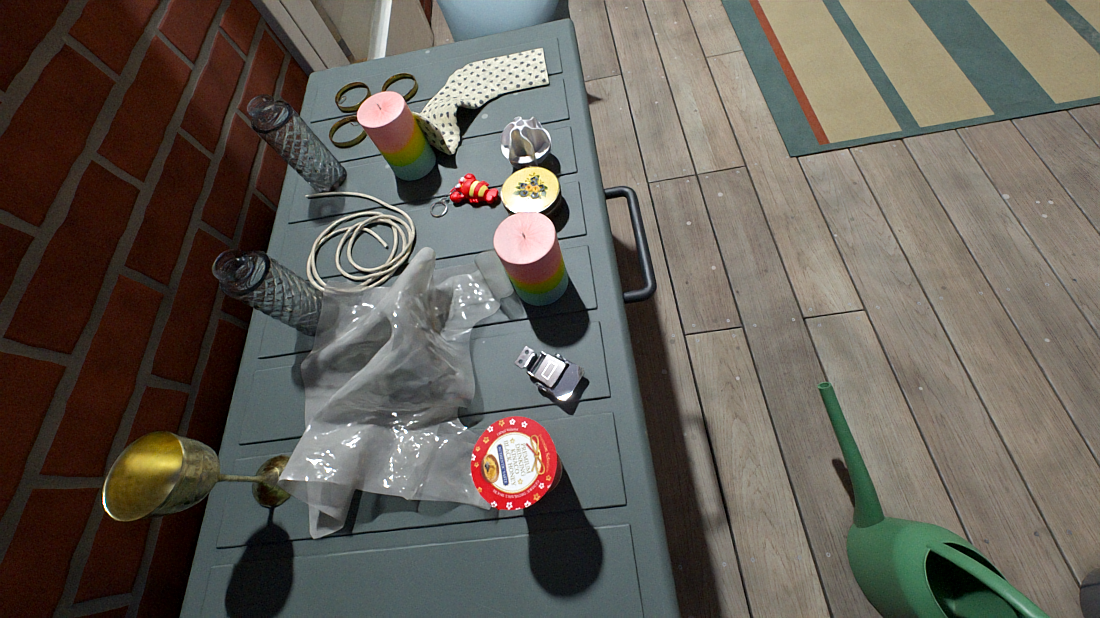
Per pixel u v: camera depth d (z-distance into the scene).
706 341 1.033
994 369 0.916
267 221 0.693
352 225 0.604
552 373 0.455
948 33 1.323
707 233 1.157
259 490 0.446
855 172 1.169
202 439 0.530
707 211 1.200
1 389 0.361
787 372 0.976
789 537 0.844
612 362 0.468
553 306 0.504
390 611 0.397
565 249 0.535
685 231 1.170
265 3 0.737
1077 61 1.210
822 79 1.319
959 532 0.808
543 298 0.489
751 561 0.836
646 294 0.519
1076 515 0.793
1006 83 1.214
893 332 0.978
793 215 1.141
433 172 0.624
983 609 0.701
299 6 0.835
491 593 0.391
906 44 1.329
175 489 0.330
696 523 0.877
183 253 0.541
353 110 0.708
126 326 0.464
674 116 1.351
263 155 0.706
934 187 1.116
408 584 0.404
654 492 0.411
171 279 0.521
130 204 0.487
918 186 1.124
